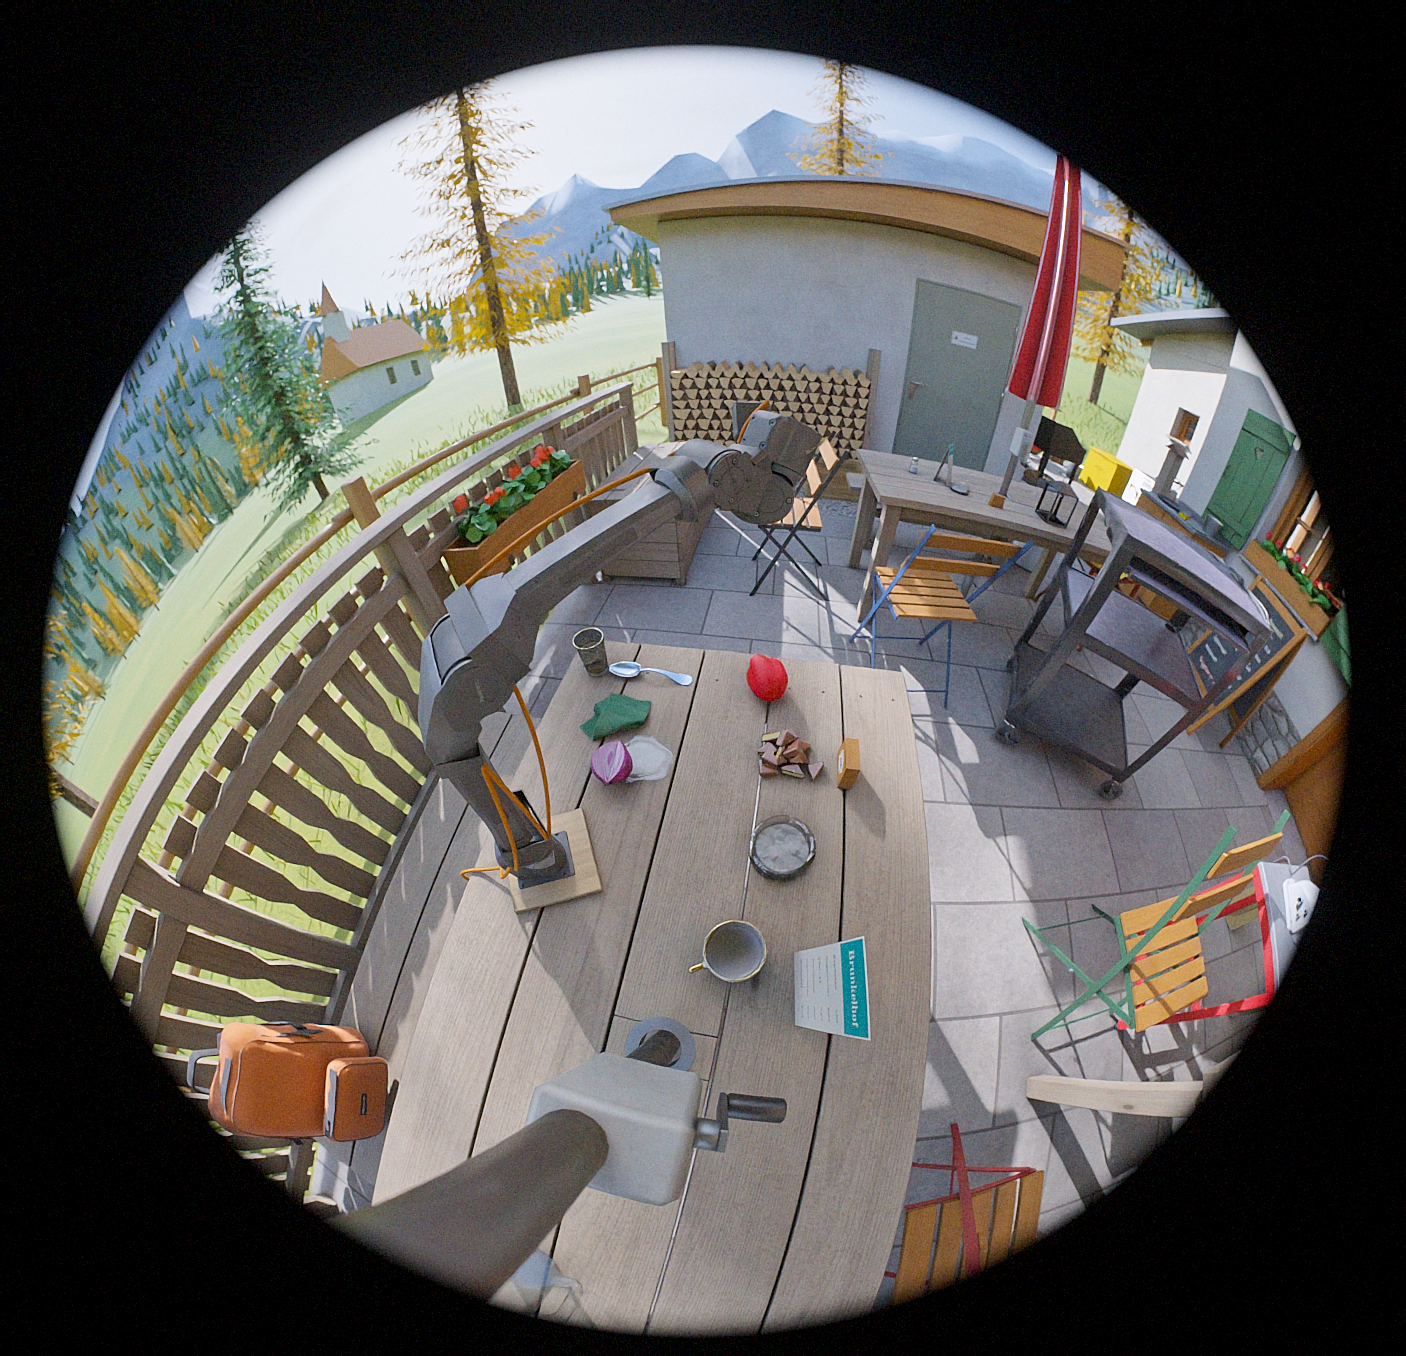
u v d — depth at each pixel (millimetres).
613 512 307
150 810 320
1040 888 1078
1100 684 1436
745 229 1935
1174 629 1010
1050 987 840
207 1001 351
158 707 591
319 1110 306
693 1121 147
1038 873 1116
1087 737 1259
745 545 2617
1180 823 1072
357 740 970
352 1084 381
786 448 336
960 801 1355
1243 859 346
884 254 1864
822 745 710
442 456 1717
